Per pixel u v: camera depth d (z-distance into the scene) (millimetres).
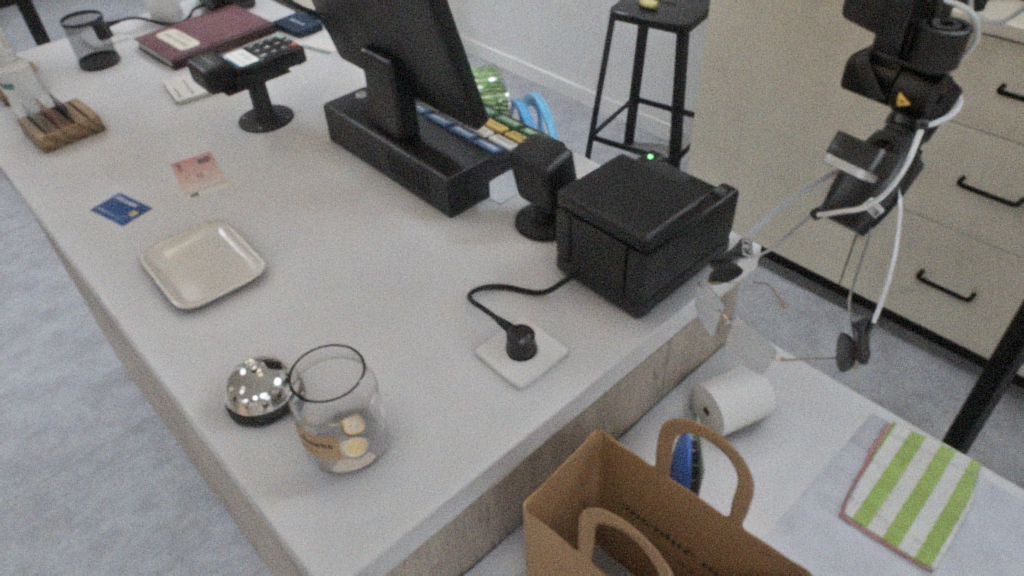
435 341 895
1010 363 1263
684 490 666
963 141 1671
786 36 1868
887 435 935
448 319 922
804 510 873
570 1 2937
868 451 930
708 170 2274
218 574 1636
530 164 963
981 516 857
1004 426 1831
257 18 1632
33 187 1197
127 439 1927
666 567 528
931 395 1913
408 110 1088
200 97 1403
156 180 1195
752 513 874
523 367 848
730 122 2125
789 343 2072
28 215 2721
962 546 831
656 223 836
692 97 2715
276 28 1639
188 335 923
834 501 880
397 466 763
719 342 1068
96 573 1651
